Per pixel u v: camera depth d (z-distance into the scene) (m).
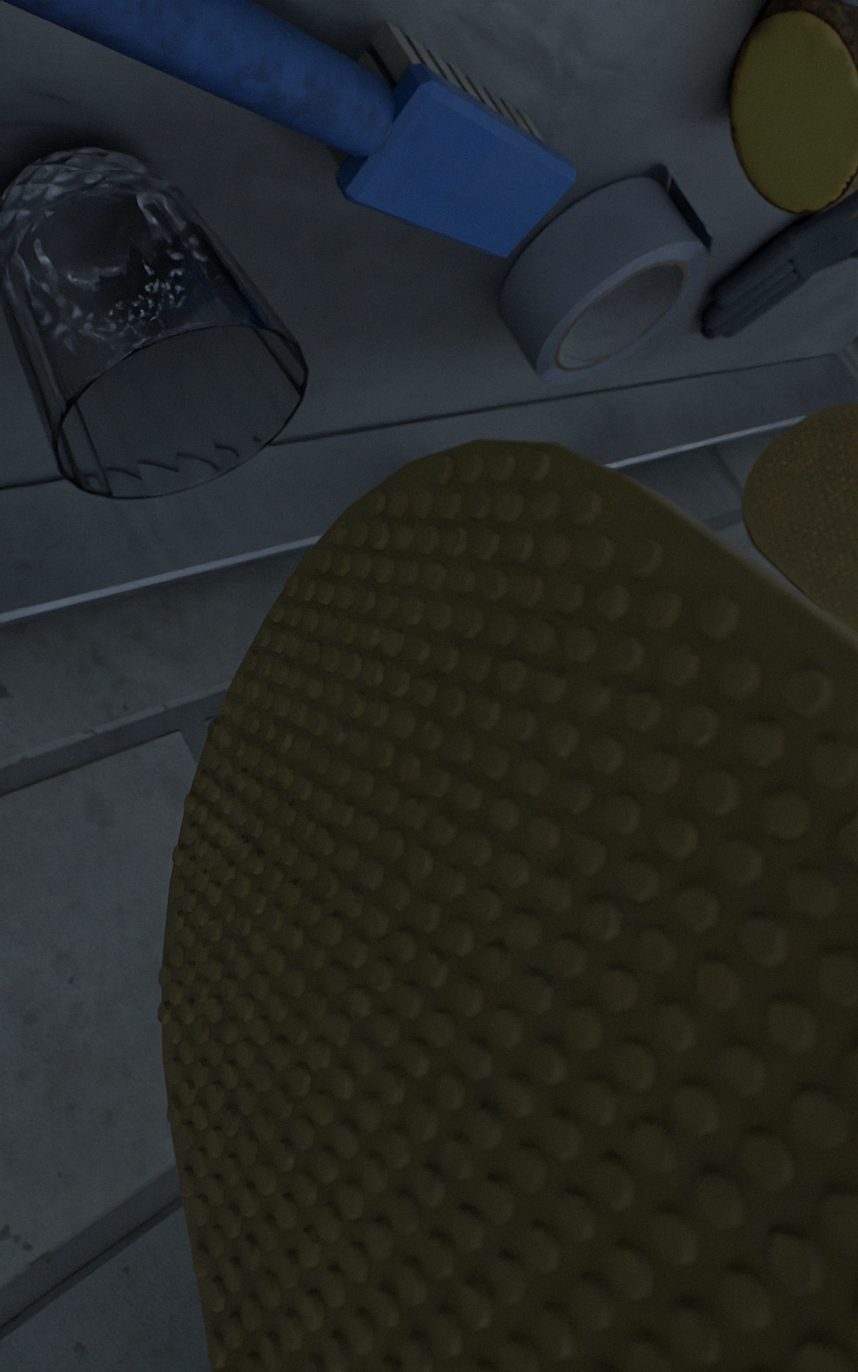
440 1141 0.066
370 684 0.086
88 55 0.241
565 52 0.330
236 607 0.488
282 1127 0.083
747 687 0.052
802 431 0.414
